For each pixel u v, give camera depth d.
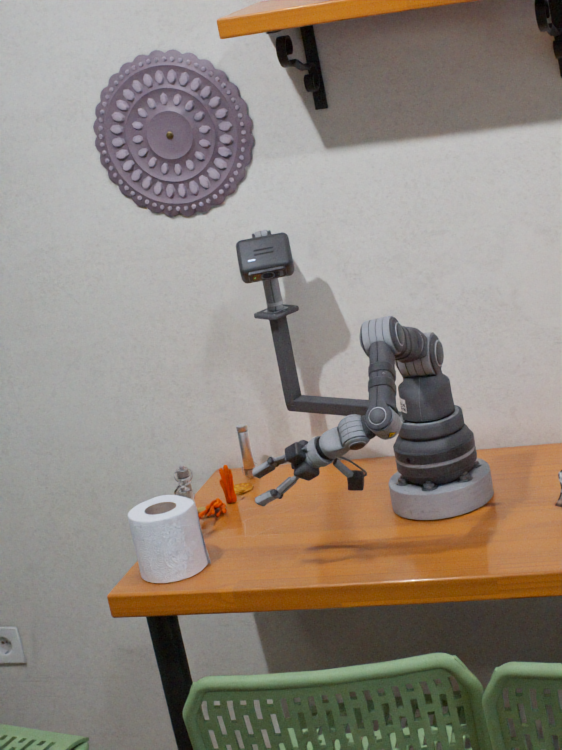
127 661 3.502
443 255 3.040
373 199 3.043
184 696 2.875
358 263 3.090
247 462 3.195
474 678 2.364
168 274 3.201
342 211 3.067
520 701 2.299
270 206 3.102
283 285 3.144
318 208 3.078
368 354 2.664
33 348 3.331
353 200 3.054
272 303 3.076
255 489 3.151
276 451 3.254
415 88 2.958
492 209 2.988
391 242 3.060
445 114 2.958
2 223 3.264
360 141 3.016
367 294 3.104
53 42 3.117
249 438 3.261
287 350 3.105
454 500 2.836
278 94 3.030
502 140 2.944
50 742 3.007
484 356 3.078
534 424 3.093
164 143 3.105
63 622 3.516
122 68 3.087
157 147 3.111
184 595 2.762
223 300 3.186
